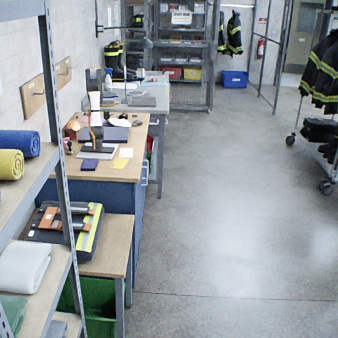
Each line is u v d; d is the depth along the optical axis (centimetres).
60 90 223.2
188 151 409.2
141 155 190.1
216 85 696.5
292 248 249.3
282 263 235.9
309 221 278.0
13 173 77.9
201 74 718.3
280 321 191.7
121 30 495.7
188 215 294.4
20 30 153.5
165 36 683.9
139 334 191.2
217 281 225.2
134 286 210.6
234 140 436.4
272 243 256.2
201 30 631.3
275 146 418.1
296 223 276.7
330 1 595.5
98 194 177.4
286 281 220.1
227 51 642.7
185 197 319.9
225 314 200.2
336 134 341.3
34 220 159.0
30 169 87.2
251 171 361.0
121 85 346.5
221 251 251.8
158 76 383.1
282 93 647.2
